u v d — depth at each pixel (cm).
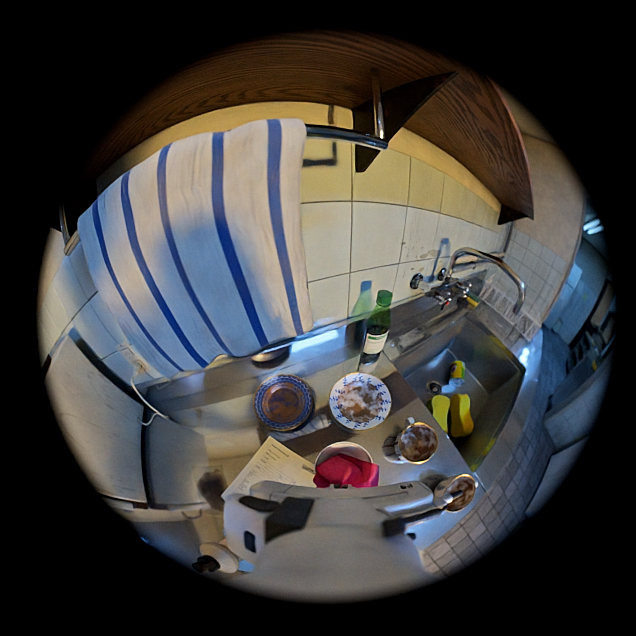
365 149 16.0
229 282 12.4
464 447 29.0
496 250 71.5
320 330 40.0
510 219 40.8
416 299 49.0
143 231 6.3
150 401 27.1
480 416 39.4
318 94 7.8
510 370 37.1
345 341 45.7
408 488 9.5
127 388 21.0
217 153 5.9
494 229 53.3
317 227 25.6
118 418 11.7
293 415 31.4
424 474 18.8
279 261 13.3
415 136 17.2
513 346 38.2
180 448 20.6
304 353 41.5
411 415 30.1
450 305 60.1
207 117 6.1
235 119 8.6
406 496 7.8
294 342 37.5
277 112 10.0
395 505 6.7
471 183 29.2
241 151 6.5
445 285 42.1
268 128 5.8
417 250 38.7
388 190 25.0
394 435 27.2
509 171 10.5
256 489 8.6
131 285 7.5
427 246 39.3
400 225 31.6
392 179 23.6
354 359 43.5
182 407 29.7
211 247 9.8
